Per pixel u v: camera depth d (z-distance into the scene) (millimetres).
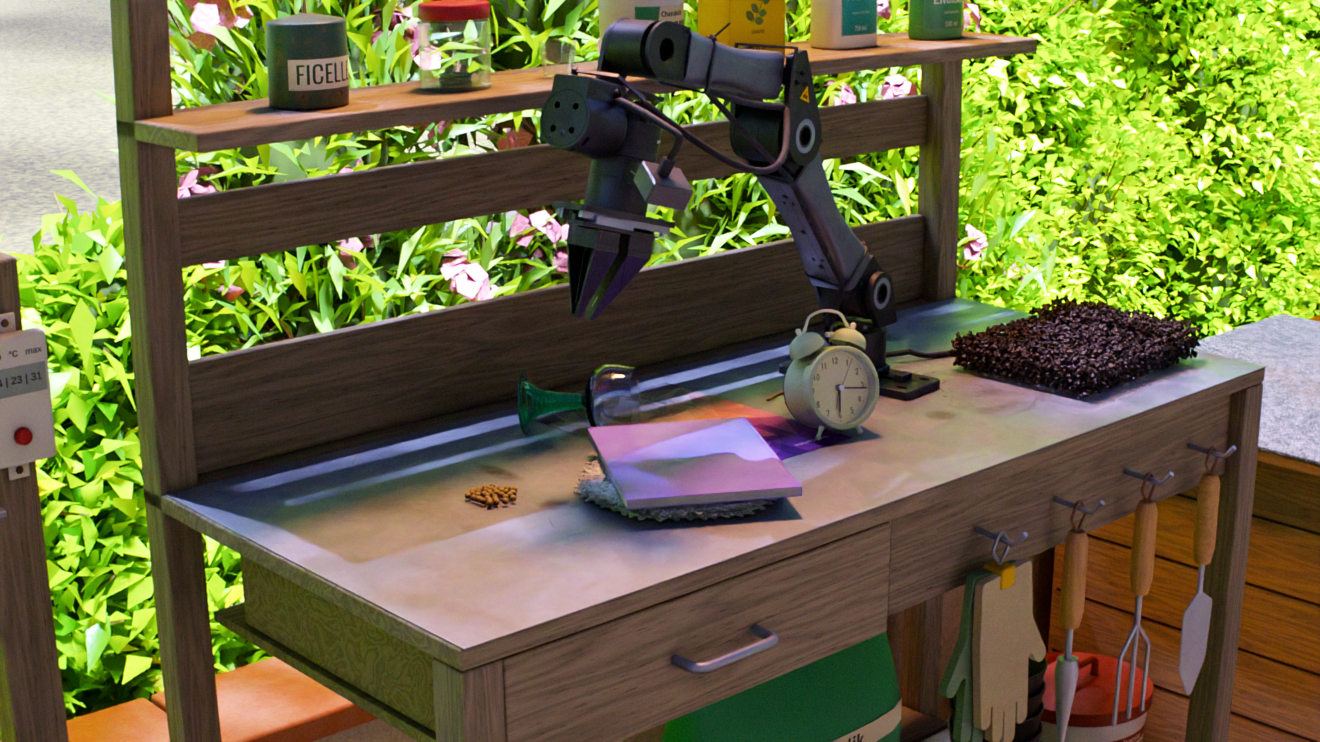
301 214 1952
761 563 1737
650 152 1820
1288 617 2748
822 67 2216
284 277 2688
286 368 1977
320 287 2695
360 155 2572
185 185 2611
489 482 1907
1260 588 2776
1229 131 4162
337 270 2622
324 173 2577
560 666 1598
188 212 1860
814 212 2082
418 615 1575
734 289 2411
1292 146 4189
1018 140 3586
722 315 2405
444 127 2703
